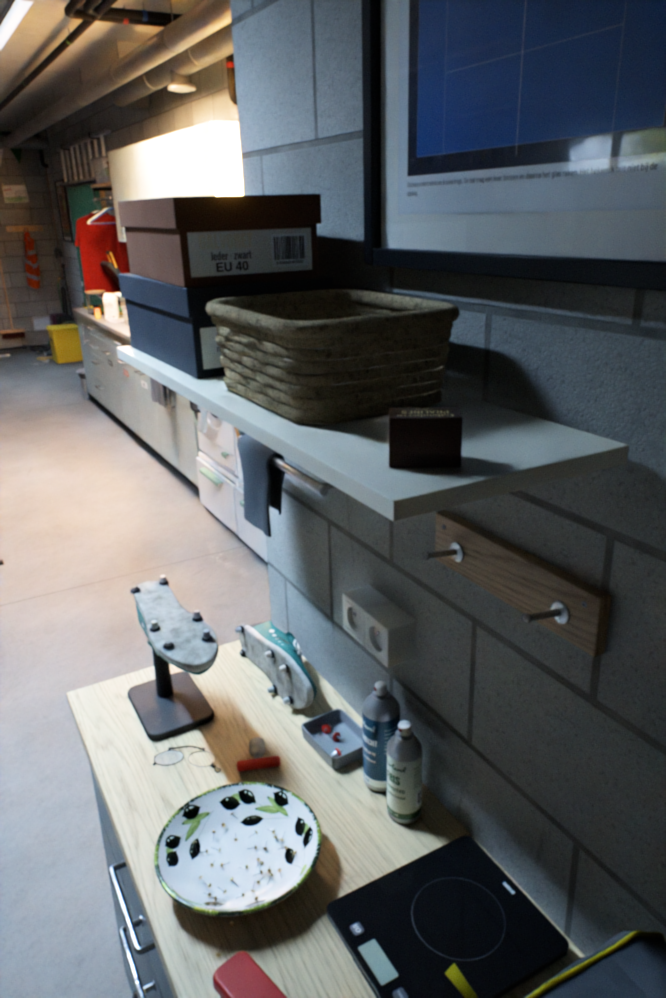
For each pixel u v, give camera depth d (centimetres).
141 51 421.0
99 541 421.8
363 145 95.5
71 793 239.0
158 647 118.6
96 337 646.6
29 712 278.4
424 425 63.4
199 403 95.0
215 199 95.7
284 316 99.3
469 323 87.8
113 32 457.6
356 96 98.9
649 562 71.7
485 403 85.2
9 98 653.7
